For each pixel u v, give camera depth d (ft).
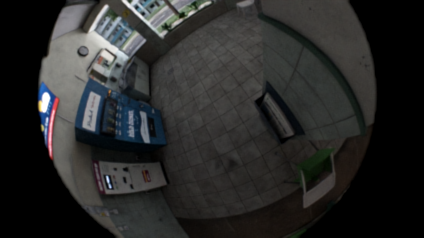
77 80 3.257
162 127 6.874
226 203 3.455
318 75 0.482
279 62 0.961
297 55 0.623
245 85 5.761
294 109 1.132
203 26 10.485
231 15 9.280
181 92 7.734
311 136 0.855
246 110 5.214
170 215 3.616
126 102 5.085
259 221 2.036
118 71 8.094
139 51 10.057
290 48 0.659
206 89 6.836
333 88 0.356
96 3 2.697
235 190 3.689
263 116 2.047
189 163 5.327
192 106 6.803
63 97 1.776
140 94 8.393
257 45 6.405
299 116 1.056
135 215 1.924
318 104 0.595
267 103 1.933
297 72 0.743
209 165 4.840
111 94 4.240
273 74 1.267
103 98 3.615
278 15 0.545
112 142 3.388
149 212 2.830
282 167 3.261
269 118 2.049
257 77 5.603
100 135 2.619
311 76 0.571
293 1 0.316
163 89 8.909
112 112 3.696
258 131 4.538
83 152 2.086
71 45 2.407
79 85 3.398
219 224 2.714
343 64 0.209
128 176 3.250
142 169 4.330
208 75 7.221
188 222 3.250
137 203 2.845
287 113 1.402
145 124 5.613
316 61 0.443
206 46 8.631
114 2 4.208
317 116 0.653
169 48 11.335
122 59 9.330
